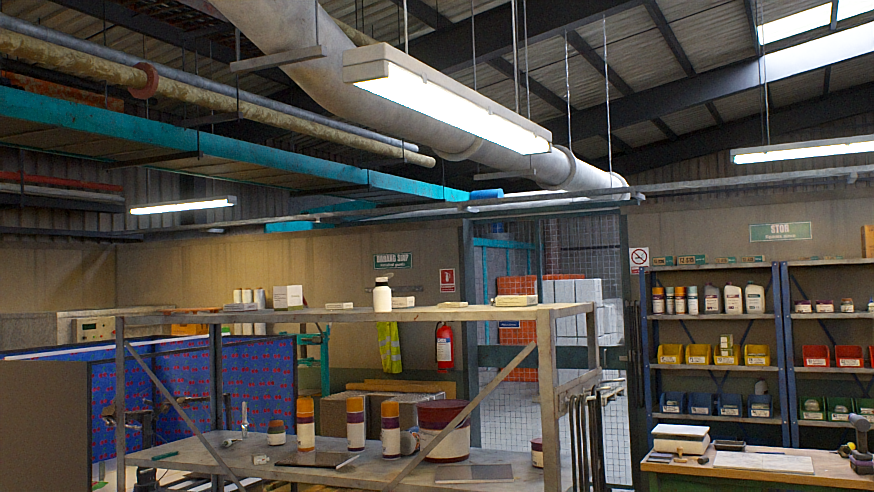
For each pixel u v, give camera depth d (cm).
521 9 792.1
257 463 271.5
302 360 695.6
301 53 298.0
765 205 558.8
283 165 545.0
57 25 708.9
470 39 817.2
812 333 542.7
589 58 1017.0
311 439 288.7
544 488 217.2
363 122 363.3
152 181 944.7
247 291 747.0
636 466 594.1
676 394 563.0
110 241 886.7
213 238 794.5
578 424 217.7
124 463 292.1
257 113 460.7
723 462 359.4
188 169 540.9
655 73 1204.0
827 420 502.3
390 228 699.5
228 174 570.6
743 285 563.7
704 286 575.9
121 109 855.5
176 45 748.4
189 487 415.9
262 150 524.7
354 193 710.5
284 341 484.3
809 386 542.6
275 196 1163.9
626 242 602.6
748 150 448.2
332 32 315.3
